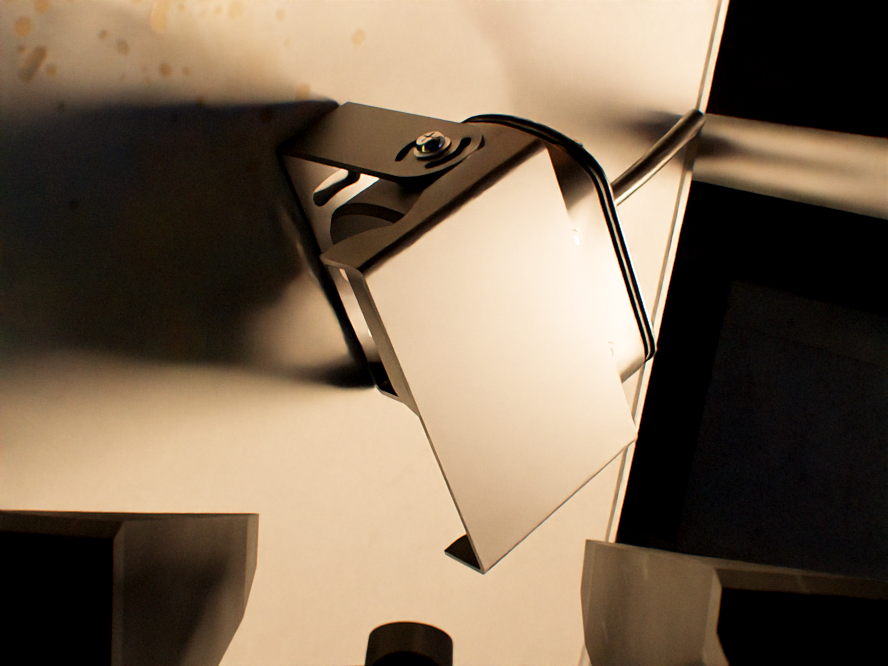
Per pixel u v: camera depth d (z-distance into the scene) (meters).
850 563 1.632
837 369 1.656
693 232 1.867
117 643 0.188
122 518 0.196
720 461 1.774
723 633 0.182
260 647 0.415
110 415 0.368
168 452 0.381
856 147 0.433
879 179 0.420
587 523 0.491
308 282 0.397
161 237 0.365
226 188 0.374
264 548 0.408
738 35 1.835
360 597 0.435
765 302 1.731
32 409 0.354
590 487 0.487
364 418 0.420
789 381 1.704
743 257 1.941
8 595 0.183
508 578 0.473
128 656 0.194
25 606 0.184
